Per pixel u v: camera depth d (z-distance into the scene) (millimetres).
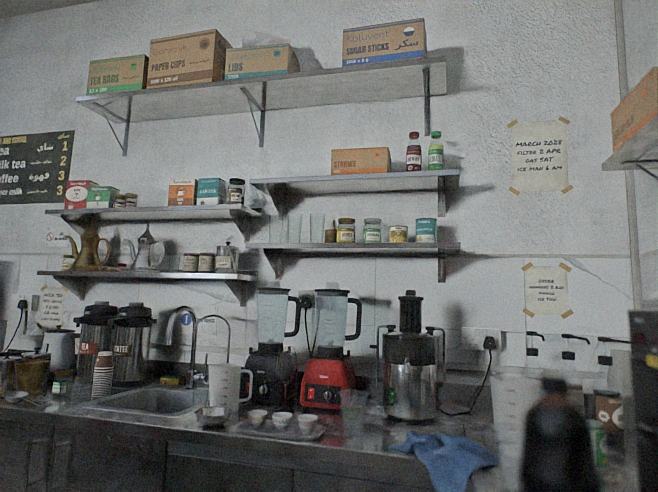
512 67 1846
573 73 1779
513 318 1703
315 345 1874
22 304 2259
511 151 1797
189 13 2333
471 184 1820
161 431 1314
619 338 1601
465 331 1704
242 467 1264
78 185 2188
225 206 1857
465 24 1927
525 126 1796
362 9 2069
